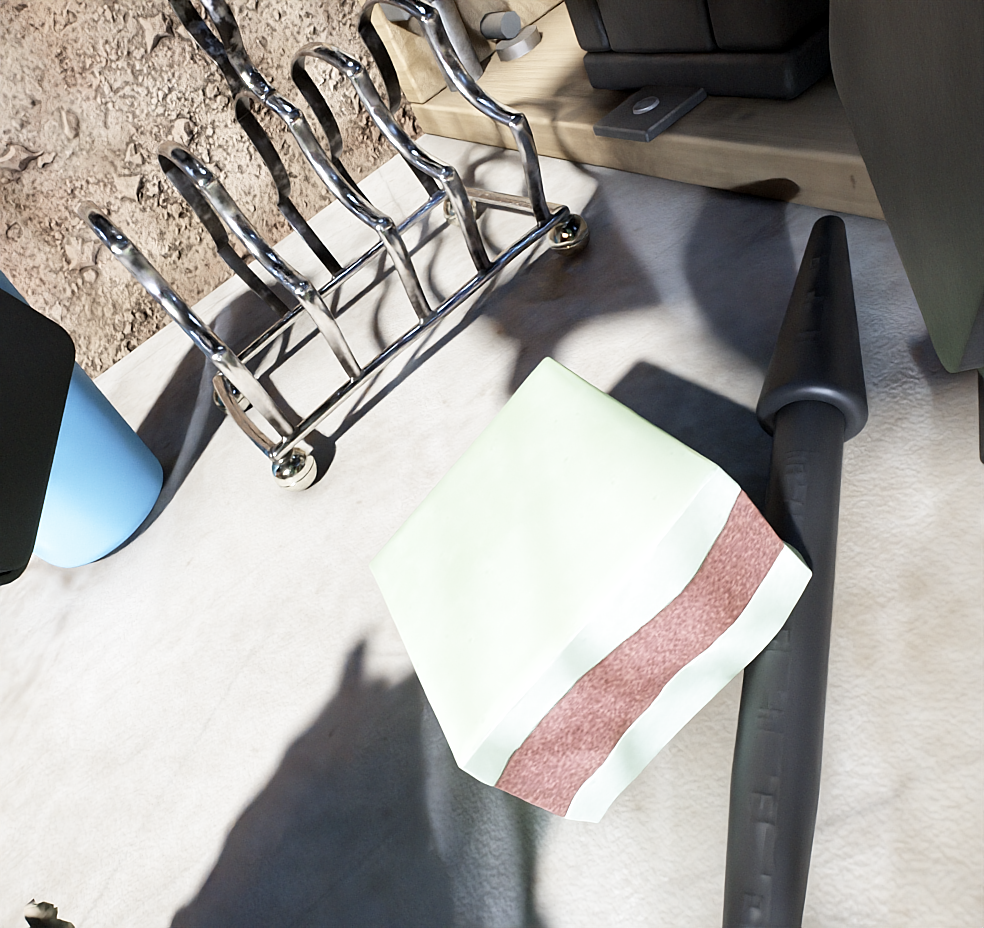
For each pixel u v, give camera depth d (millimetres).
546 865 121
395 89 251
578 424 121
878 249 182
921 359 154
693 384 179
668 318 200
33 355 81
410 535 136
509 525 119
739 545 105
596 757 110
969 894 96
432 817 136
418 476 204
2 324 78
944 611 120
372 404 239
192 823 159
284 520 218
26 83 772
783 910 96
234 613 200
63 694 211
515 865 123
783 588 113
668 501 100
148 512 250
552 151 296
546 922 116
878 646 121
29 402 79
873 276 176
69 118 795
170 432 293
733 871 101
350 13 897
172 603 216
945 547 126
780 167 202
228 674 185
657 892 111
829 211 200
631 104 250
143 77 816
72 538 234
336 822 144
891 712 113
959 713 109
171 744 178
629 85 263
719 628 109
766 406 145
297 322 308
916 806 104
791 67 204
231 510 235
